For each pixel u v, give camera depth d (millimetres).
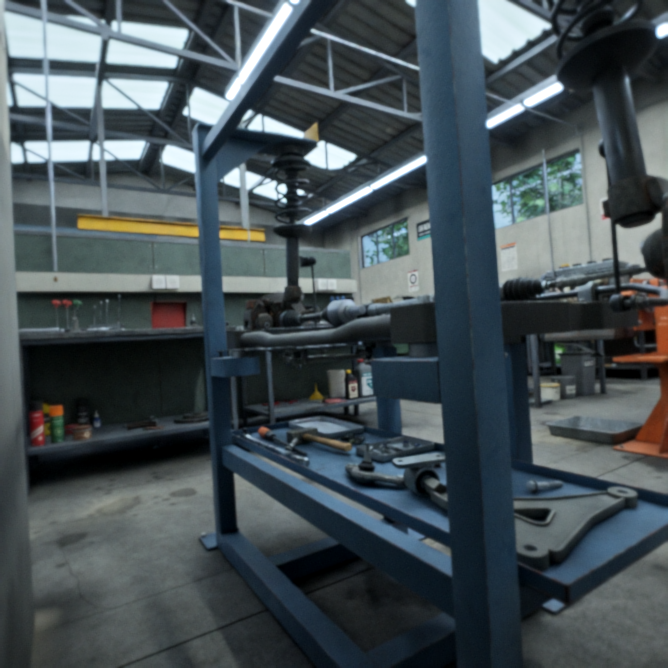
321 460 1218
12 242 1126
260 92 1128
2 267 900
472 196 542
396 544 706
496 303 556
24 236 2765
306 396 3759
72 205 8949
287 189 1694
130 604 1204
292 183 1686
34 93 5294
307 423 1762
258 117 7270
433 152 569
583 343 6177
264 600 1150
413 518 749
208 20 5319
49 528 1775
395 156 8040
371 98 6497
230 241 10664
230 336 1406
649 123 5357
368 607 1129
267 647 1001
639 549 610
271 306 1778
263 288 3490
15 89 5624
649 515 740
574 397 4183
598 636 966
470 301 532
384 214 9789
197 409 3279
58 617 1161
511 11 4784
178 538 1613
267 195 10350
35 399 2758
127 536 1656
